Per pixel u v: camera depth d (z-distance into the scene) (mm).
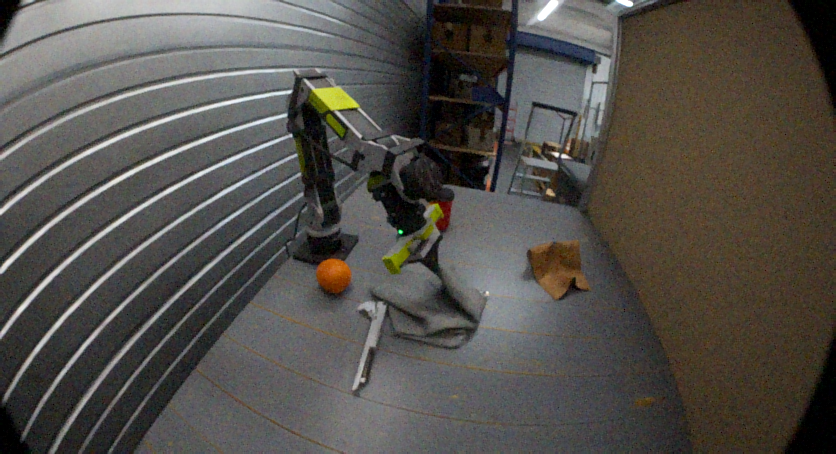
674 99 373
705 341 224
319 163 544
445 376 385
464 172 2536
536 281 596
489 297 552
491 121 2221
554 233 803
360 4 1048
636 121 581
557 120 5728
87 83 150
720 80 186
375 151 376
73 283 180
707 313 243
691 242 337
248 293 779
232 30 467
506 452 257
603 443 225
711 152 266
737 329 145
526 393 344
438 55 2189
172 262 468
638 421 233
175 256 480
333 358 405
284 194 917
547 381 358
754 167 139
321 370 380
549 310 509
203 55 417
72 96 126
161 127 376
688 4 182
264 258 853
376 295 526
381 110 1721
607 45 4204
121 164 293
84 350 174
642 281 512
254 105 660
